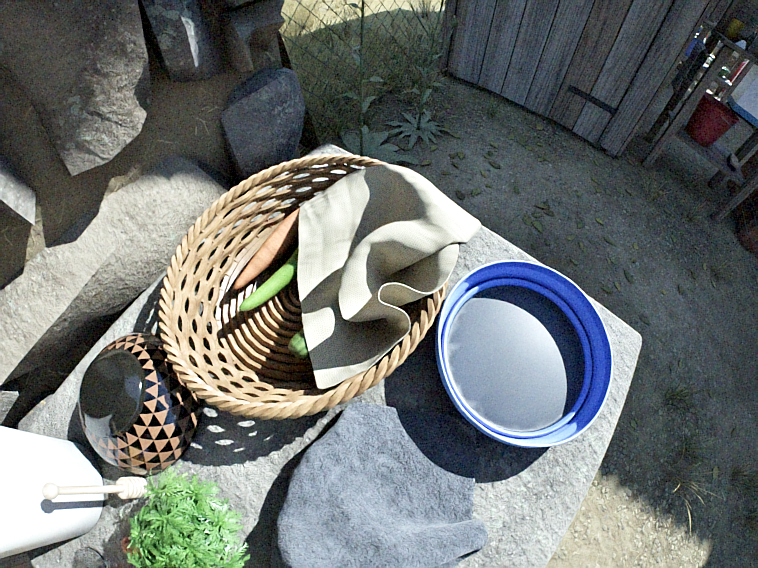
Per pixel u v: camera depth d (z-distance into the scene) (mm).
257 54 321
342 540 181
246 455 238
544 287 311
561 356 280
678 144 1556
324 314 260
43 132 175
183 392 236
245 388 234
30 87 142
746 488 579
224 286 311
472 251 342
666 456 680
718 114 920
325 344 252
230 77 314
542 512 215
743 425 690
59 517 143
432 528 197
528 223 1090
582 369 275
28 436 157
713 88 2686
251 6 260
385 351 233
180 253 264
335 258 316
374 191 324
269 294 284
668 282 987
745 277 1020
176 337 236
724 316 914
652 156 1275
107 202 272
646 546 556
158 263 333
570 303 298
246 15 262
